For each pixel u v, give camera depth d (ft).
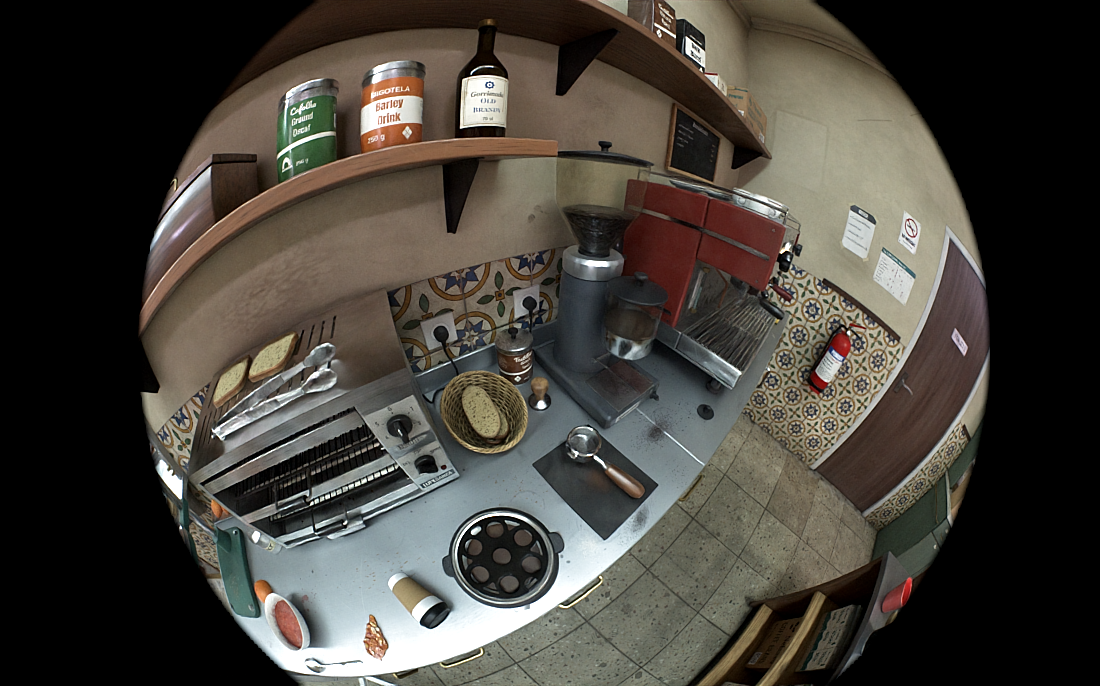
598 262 1.698
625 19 0.656
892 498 1.784
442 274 1.783
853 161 1.672
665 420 2.078
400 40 0.541
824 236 2.946
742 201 2.198
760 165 3.390
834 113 1.393
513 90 1.237
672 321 2.347
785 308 4.194
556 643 2.130
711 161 3.020
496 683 1.399
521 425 1.784
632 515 1.448
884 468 2.265
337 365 0.867
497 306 2.273
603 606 2.657
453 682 1.240
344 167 0.576
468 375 2.100
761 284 1.540
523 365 2.169
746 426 5.461
